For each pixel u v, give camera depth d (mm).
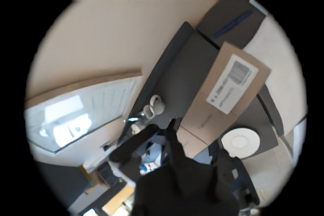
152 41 172
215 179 50
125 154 55
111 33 98
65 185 166
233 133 244
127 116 477
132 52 163
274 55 113
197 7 138
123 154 54
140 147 67
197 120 98
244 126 227
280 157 653
